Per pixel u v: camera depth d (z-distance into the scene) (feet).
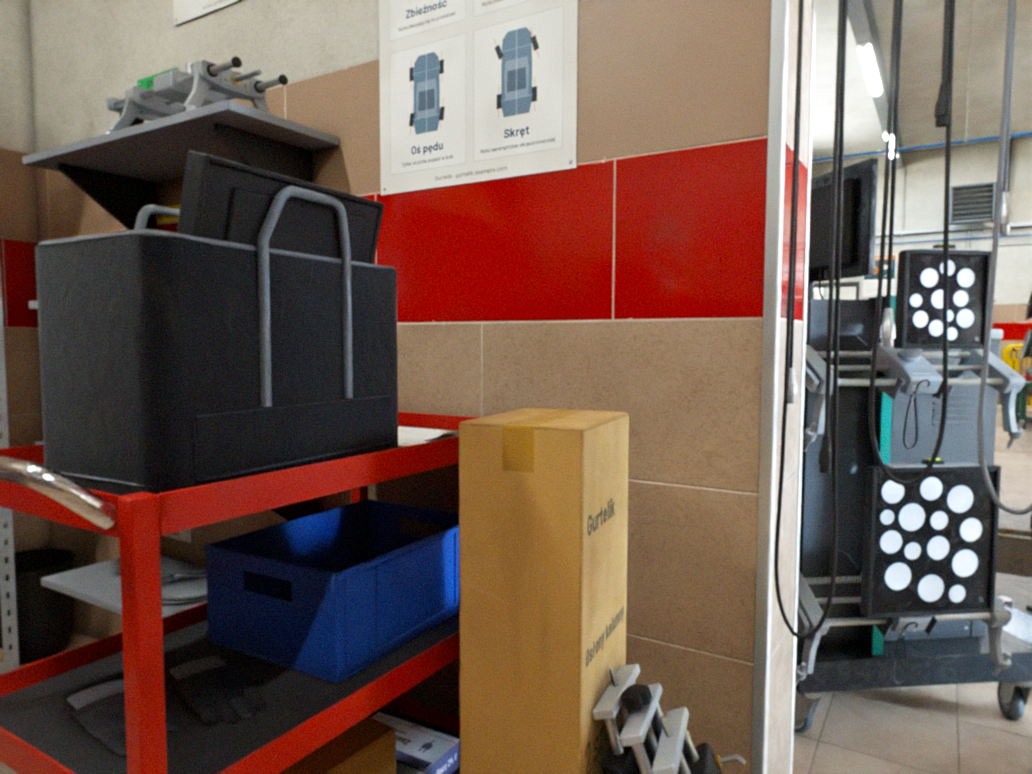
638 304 4.221
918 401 6.037
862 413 5.964
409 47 5.013
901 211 39.612
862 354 5.442
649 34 4.092
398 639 3.818
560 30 4.383
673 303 4.107
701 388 4.048
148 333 2.450
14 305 7.791
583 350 4.431
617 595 3.653
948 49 3.092
